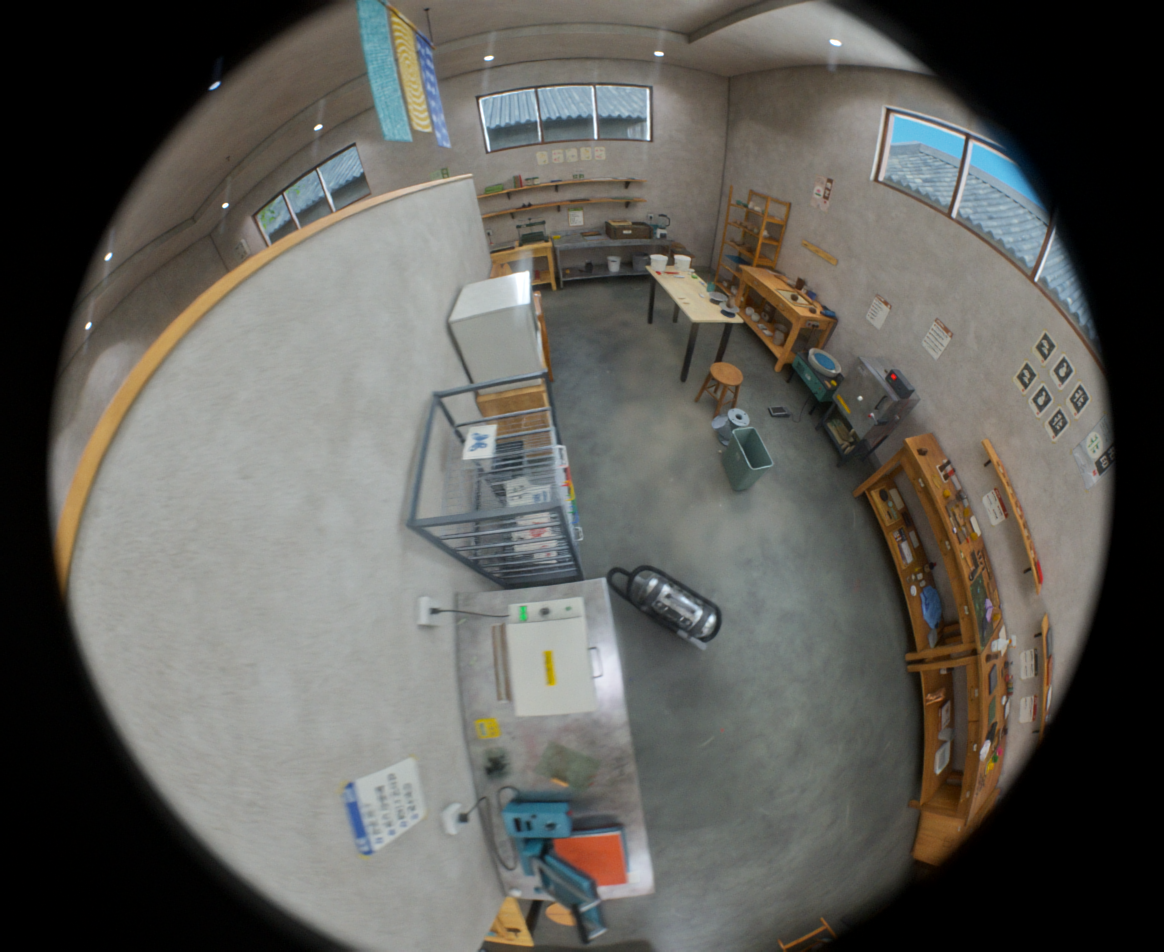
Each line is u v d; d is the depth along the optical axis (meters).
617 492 2.157
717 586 1.732
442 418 1.228
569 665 0.810
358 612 0.521
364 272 0.622
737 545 1.863
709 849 0.695
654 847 0.779
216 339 0.201
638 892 0.303
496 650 0.944
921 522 1.458
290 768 0.153
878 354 1.727
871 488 1.777
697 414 2.505
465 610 1.030
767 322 3.080
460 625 0.998
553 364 2.993
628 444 2.377
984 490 0.779
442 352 1.271
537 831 0.482
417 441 0.980
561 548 1.140
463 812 0.467
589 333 3.275
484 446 1.102
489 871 0.358
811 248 2.031
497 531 0.917
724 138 2.189
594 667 0.901
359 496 0.623
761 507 1.992
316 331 0.466
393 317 0.823
